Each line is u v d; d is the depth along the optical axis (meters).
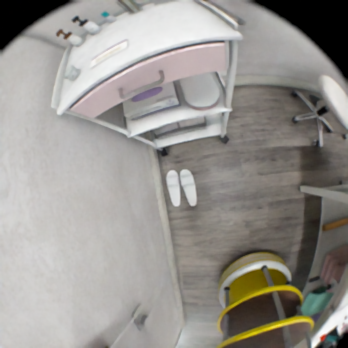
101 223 0.474
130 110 0.474
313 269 0.499
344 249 0.331
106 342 0.342
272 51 0.244
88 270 0.383
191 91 0.409
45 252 0.264
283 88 0.537
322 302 0.382
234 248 0.941
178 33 0.118
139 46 0.147
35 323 0.161
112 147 0.566
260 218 0.837
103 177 0.506
